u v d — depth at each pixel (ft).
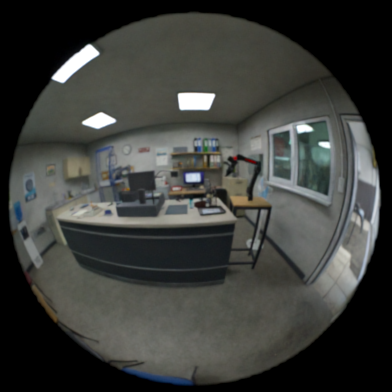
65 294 1.325
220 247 3.207
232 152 9.865
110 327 1.290
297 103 2.381
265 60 1.210
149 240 3.006
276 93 3.012
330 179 1.995
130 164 9.583
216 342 1.411
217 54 1.553
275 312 1.903
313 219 2.873
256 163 3.565
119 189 10.142
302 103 2.108
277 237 5.213
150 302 2.891
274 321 1.559
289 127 3.520
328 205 1.981
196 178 9.829
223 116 7.433
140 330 1.648
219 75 2.797
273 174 5.675
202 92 4.226
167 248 3.109
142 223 2.806
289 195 4.396
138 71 2.076
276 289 2.864
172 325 2.082
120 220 2.920
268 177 6.164
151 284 3.619
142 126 8.532
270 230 5.935
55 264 2.412
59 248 3.812
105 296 2.531
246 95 4.052
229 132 9.323
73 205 5.960
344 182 1.309
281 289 2.763
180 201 4.456
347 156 1.005
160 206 3.707
